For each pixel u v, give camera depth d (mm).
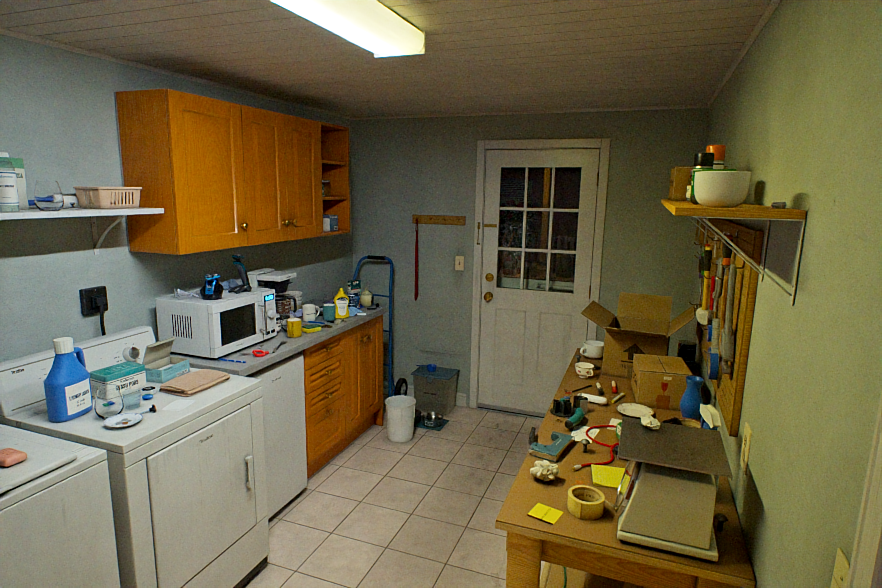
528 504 1558
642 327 2905
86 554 1685
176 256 2897
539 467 1671
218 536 2196
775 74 1564
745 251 1647
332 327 3302
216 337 2617
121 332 2448
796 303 1148
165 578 1957
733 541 1406
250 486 2320
